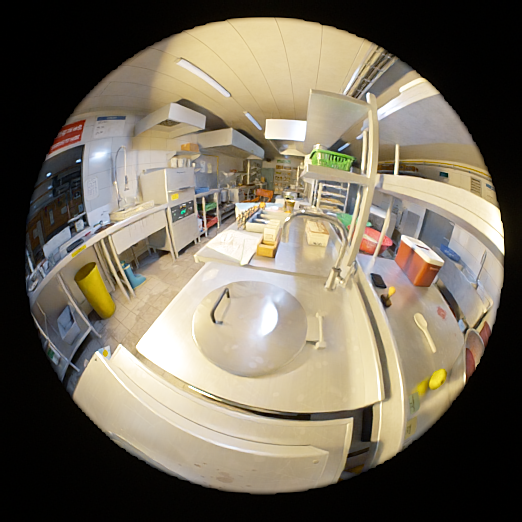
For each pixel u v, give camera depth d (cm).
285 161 846.2
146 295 142.9
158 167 194.7
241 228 103.9
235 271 60.4
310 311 43.9
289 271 62.4
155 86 52.2
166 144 188.6
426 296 44.3
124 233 113.7
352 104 26.1
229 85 99.3
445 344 17.9
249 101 152.4
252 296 45.2
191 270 196.0
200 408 17.8
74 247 55.4
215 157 365.0
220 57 38.9
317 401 20.0
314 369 27.4
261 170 865.2
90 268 89.3
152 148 162.8
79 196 363.1
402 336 30.4
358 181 39.6
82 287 65.8
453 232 104.6
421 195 20.0
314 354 31.1
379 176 40.3
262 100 149.0
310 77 73.4
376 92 55.0
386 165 327.5
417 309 38.7
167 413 11.5
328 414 45.2
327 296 49.8
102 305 89.5
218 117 212.2
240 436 13.1
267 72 73.5
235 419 16.9
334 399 19.7
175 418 11.1
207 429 12.7
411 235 232.9
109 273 135.2
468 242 64.8
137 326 104.2
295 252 77.3
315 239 83.9
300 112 182.5
